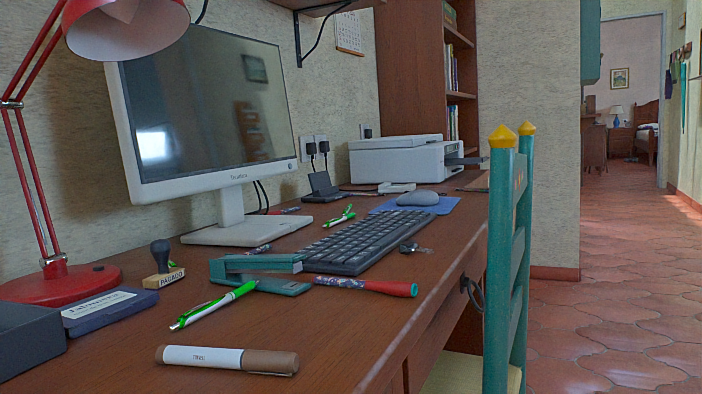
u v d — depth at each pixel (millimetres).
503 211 529
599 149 6665
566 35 2395
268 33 1298
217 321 504
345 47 1734
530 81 2509
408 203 1114
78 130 791
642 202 4639
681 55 4459
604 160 6661
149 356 431
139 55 567
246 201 1212
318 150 1543
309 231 932
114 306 529
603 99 9350
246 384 371
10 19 689
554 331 1998
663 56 5158
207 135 863
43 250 632
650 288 2394
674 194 4957
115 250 858
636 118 9097
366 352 412
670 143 5192
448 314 677
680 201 4555
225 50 934
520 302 853
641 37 8883
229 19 1147
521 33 2488
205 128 859
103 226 835
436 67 1914
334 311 511
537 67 2482
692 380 1555
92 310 519
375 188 1521
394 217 939
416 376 534
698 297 2232
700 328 1917
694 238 3241
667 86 4967
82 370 411
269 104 1065
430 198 1085
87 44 526
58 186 760
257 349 432
